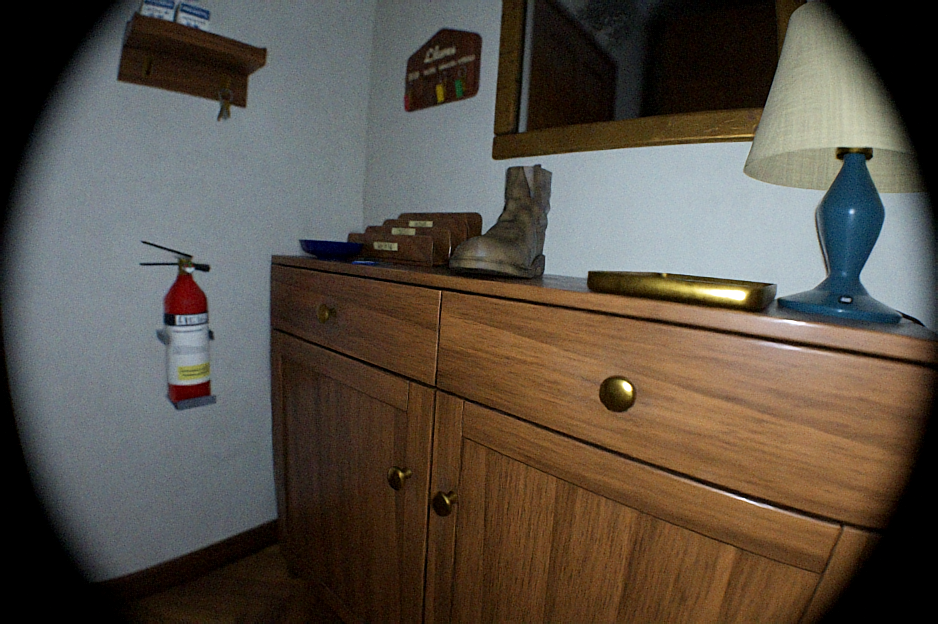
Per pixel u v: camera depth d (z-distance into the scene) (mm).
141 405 813
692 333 347
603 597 420
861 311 340
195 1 707
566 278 672
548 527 462
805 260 541
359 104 1118
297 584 956
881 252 477
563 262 789
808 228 536
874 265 485
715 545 346
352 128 1114
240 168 907
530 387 457
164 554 869
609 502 412
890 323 331
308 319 760
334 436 741
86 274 707
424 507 583
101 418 753
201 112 821
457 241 835
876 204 348
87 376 727
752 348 317
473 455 528
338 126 1081
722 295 350
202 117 825
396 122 1067
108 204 719
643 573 391
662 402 367
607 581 417
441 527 567
